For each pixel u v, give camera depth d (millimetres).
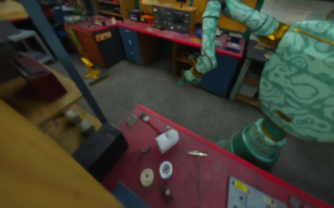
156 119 774
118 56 2606
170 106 1836
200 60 537
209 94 2070
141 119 769
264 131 727
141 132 706
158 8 1928
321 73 415
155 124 748
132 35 2211
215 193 521
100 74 2322
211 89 2015
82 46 2363
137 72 2429
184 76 593
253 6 1675
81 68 2433
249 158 807
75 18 2235
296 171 1281
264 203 486
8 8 329
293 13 1538
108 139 518
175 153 631
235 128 1618
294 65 478
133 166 579
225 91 1903
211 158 622
